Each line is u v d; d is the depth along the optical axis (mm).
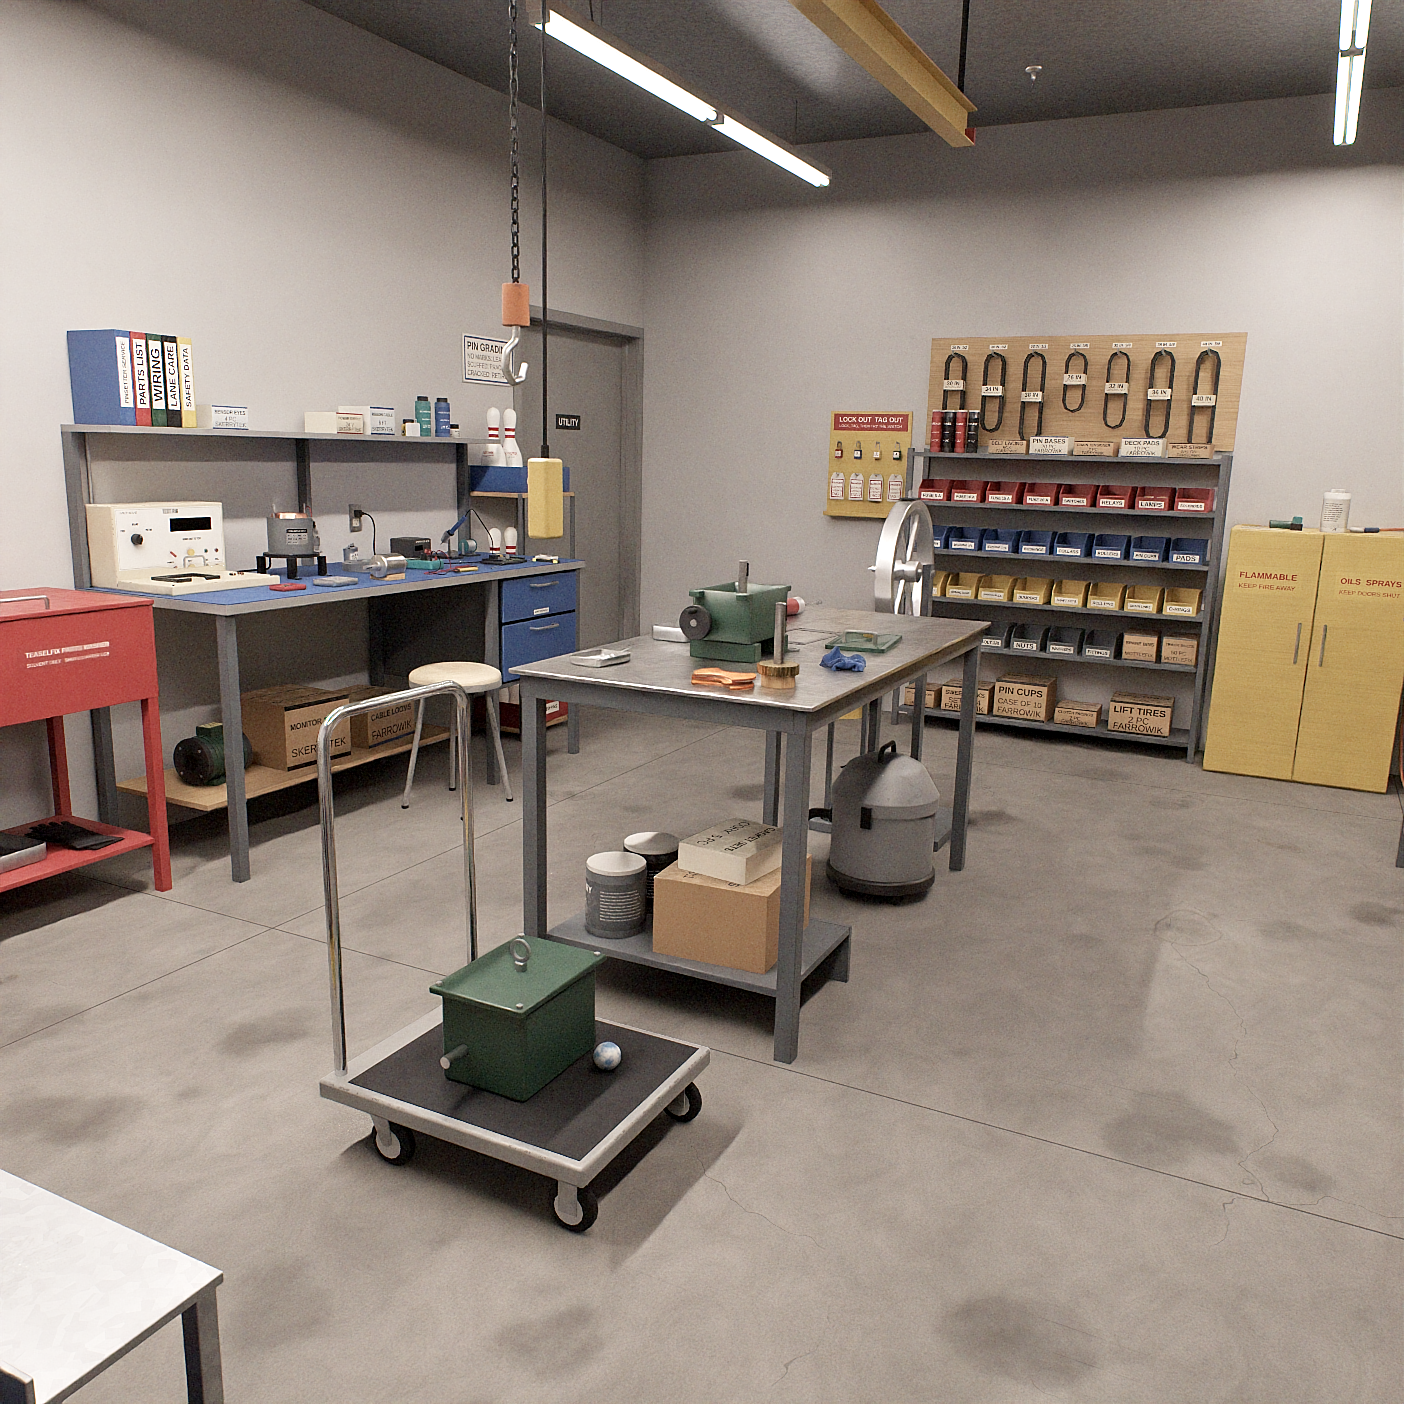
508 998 2234
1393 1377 1844
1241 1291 2027
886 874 3672
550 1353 1846
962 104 4241
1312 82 5014
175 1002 2959
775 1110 2546
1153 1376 1833
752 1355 1853
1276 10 4236
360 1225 2135
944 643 3448
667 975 3188
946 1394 1786
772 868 2970
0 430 3586
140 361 3721
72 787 3943
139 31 3836
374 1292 1968
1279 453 5487
